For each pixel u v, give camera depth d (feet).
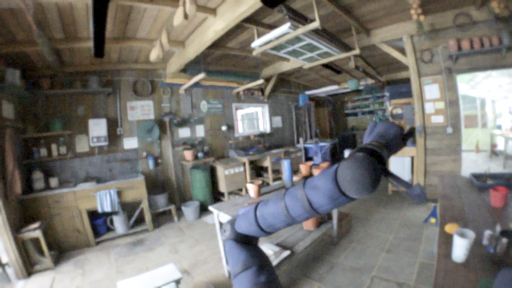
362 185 0.851
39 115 6.154
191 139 11.782
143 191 8.152
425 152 8.157
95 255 5.768
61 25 4.199
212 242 7.378
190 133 11.810
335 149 24.615
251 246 1.305
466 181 3.623
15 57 4.352
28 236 3.932
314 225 6.184
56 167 6.654
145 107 9.932
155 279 2.885
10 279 2.987
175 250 6.729
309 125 20.581
